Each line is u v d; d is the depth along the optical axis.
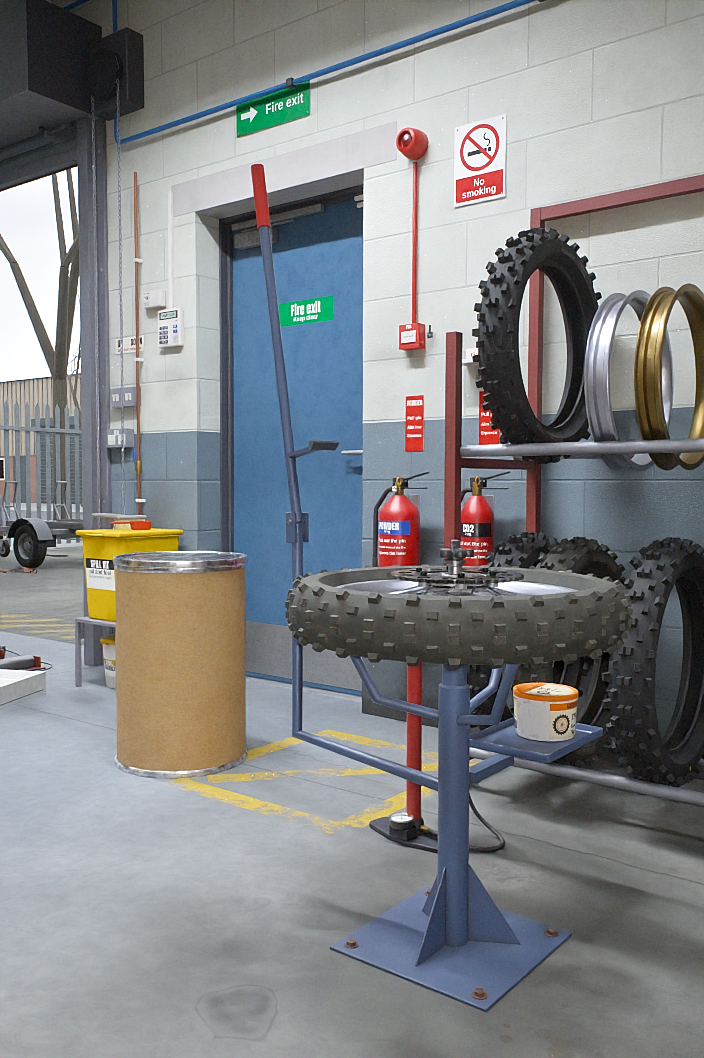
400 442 3.455
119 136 4.182
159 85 4.186
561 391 3.055
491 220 3.191
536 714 2.002
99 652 4.550
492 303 2.444
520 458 2.951
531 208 3.098
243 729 2.989
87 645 4.548
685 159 2.789
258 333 4.149
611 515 2.966
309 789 2.713
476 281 3.235
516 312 2.453
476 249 3.230
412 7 3.356
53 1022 1.552
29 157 4.716
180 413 4.185
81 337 4.487
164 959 1.751
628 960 1.755
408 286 3.408
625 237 2.907
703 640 2.768
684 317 2.806
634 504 2.919
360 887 2.060
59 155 4.564
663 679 2.884
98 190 4.443
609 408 2.363
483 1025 1.543
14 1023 1.550
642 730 2.279
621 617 1.608
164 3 4.145
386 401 3.487
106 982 1.673
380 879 2.101
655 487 2.877
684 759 2.495
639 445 2.354
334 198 3.831
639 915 1.937
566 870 2.156
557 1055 1.466
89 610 4.055
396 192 3.426
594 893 2.037
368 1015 1.570
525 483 3.147
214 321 4.188
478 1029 1.532
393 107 3.421
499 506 3.211
